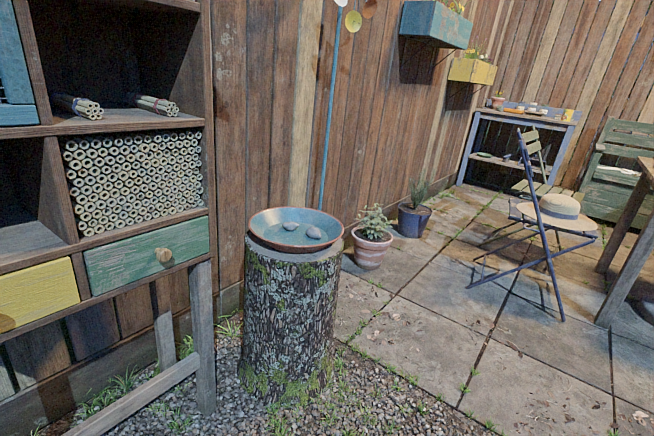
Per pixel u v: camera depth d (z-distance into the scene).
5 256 0.526
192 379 1.167
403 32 1.786
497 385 1.273
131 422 1.001
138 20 0.736
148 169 0.652
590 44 3.125
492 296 1.814
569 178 3.497
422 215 2.270
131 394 0.810
